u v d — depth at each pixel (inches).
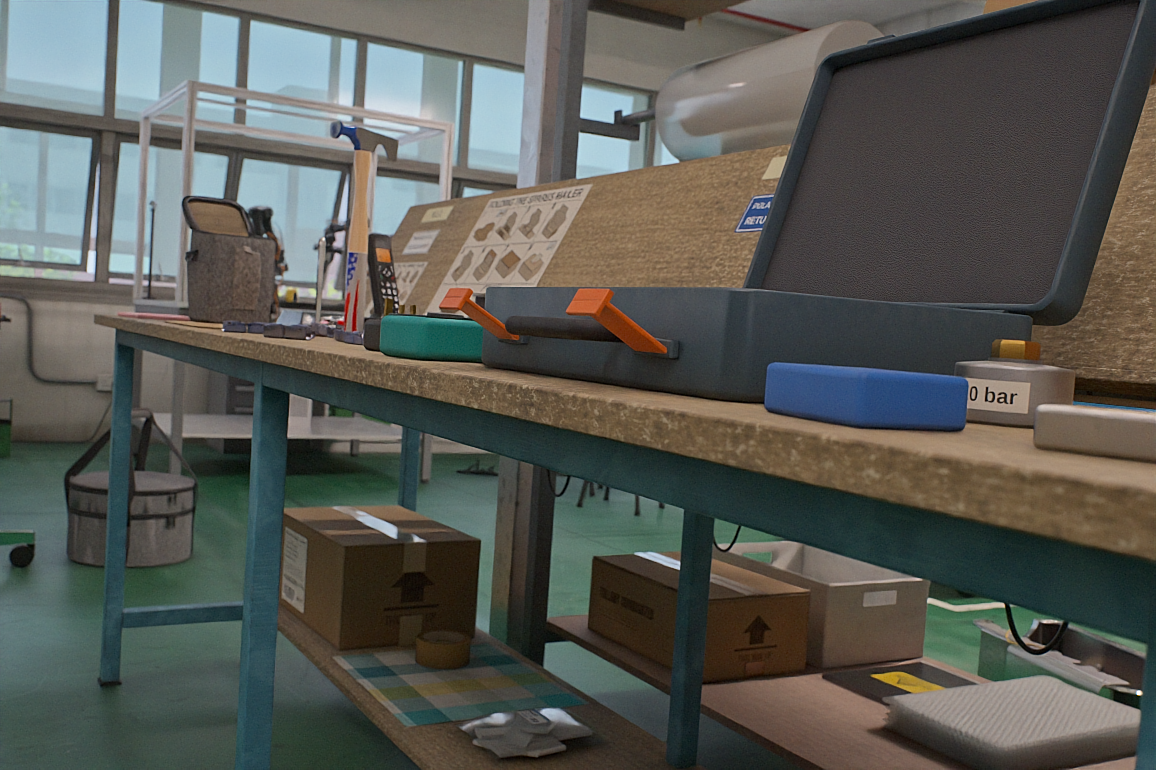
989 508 15.53
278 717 92.85
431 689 80.83
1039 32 35.55
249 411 256.98
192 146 202.34
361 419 261.41
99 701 93.74
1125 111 31.68
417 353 39.13
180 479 149.34
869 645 91.50
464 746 70.58
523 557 101.68
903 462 16.90
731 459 20.48
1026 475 15.02
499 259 85.05
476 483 235.87
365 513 102.95
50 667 101.45
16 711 90.26
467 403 30.41
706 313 26.59
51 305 253.57
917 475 16.66
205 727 89.57
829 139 42.49
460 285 88.45
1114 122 31.49
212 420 236.31
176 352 73.61
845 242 39.71
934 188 36.99
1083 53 33.78
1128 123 31.78
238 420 239.97
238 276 80.28
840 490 18.06
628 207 72.88
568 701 80.29
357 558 88.85
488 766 67.65
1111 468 15.81
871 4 310.56
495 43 301.01
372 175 263.76
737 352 25.90
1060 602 16.38
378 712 75.59
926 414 20.69
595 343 30.92
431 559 92.18
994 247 34.02
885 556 19.36
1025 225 33.33
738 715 76.88
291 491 209.14
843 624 89.91
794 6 317.19
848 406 20.45
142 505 140.91
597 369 30.79
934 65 39.07
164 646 109.90
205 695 96.90
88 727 87.93
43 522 165.48
